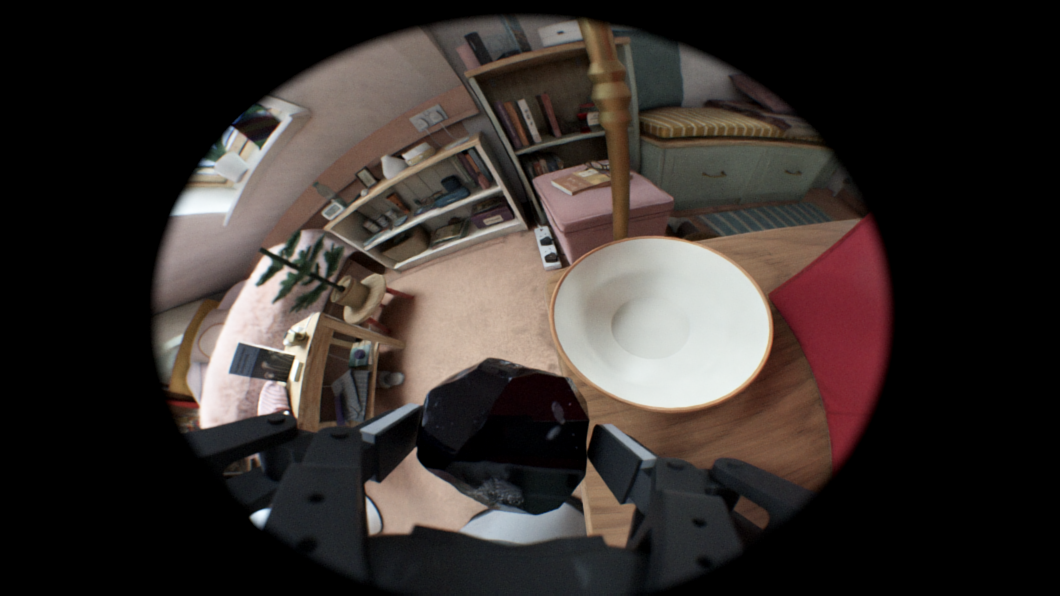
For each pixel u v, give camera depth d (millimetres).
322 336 565
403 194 918
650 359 138
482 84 451
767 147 338
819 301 70
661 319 148
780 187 493
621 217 287
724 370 96
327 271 679
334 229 796
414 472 623
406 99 422
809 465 52
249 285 540
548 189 559
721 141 378
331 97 263
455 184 838
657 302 155
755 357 81
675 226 697
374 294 847
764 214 592
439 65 294
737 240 155
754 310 93
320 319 558
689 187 617
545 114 509
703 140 402
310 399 453
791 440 70
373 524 475
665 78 320
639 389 112
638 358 141
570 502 405
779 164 385
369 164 697
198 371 562
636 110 412
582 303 159
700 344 124
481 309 877
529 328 763
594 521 95
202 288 773
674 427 115
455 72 360
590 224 474
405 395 808
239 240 701
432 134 663
